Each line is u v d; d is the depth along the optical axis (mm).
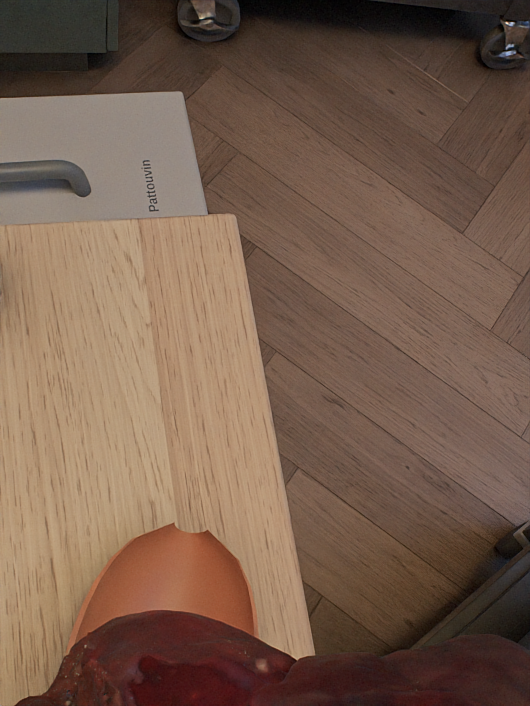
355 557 1178
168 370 435
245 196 1375
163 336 442
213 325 451
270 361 1269
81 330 434
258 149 1417
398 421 1274
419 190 1454
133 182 995
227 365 443
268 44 1513
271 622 397
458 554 1211
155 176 1004
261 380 444
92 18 1254
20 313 431
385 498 1222
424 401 1296
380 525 1204
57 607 380
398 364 1312
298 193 1400
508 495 1264
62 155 989
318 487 1207
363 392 1281
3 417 408
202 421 429
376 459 1242
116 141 1012
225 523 411
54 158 985
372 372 1297
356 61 1541
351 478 1223
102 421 418
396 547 1196
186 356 441
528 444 1305
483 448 1286
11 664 367
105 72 1414
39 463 403
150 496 408
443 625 963
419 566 1192
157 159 1014
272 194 1388
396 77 1546
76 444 411
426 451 1264
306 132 1453
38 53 1346
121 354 434
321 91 1495
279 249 1349
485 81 1589
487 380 1334
